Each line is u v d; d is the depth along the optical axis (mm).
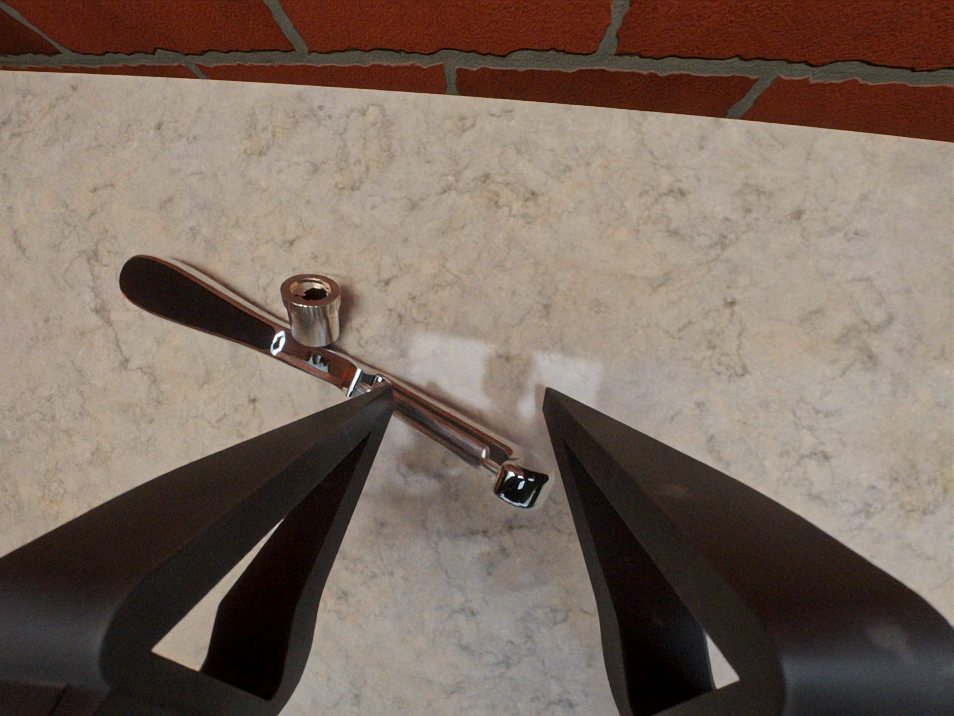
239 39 216
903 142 106
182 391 141
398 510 129
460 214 125
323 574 70
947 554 105
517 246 123
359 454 84
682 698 55
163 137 142
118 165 145
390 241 129
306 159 133
